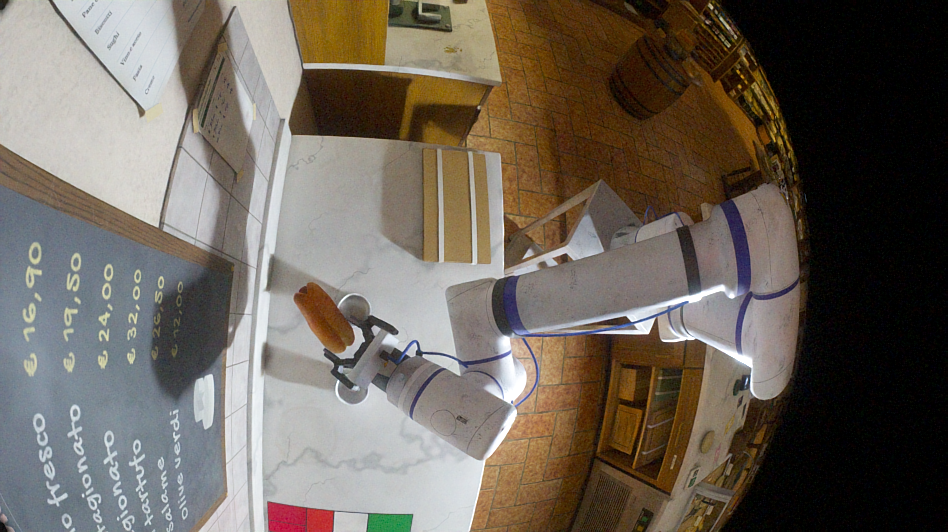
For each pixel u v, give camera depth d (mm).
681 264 300
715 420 749
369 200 892
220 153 512
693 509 685
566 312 442
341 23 775
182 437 395
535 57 1999
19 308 146
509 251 1636
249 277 731
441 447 801
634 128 1932
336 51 897
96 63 202
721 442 724
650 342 1261
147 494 282
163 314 367
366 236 878
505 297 520
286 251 873
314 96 1164
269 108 730
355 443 803
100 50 191
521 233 1628
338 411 816
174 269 390
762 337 184
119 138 273
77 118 203
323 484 785
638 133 1926
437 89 1066
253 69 586
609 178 1862
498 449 1633
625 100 1855
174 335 394
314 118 1324
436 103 1152
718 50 1570
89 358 229
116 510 214
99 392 237
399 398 523
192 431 428
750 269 203
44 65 136
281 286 860
